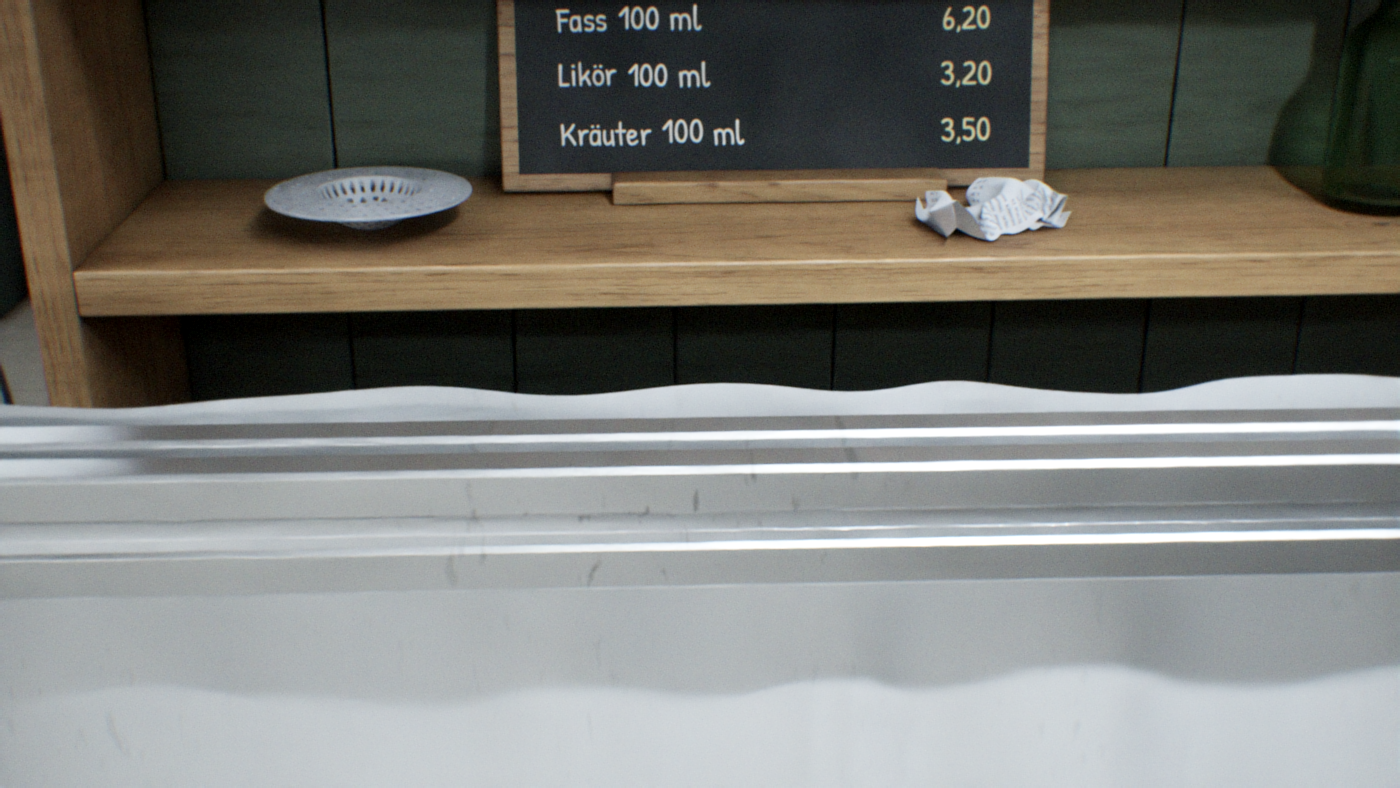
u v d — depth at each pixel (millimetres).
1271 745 587
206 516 459
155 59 928
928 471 464
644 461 464
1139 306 1026
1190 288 824
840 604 544
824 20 912
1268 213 891
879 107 923
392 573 468
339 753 565
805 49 914
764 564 473
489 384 1018
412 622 551
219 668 540
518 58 905
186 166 953
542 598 539
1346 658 568
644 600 546
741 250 821
